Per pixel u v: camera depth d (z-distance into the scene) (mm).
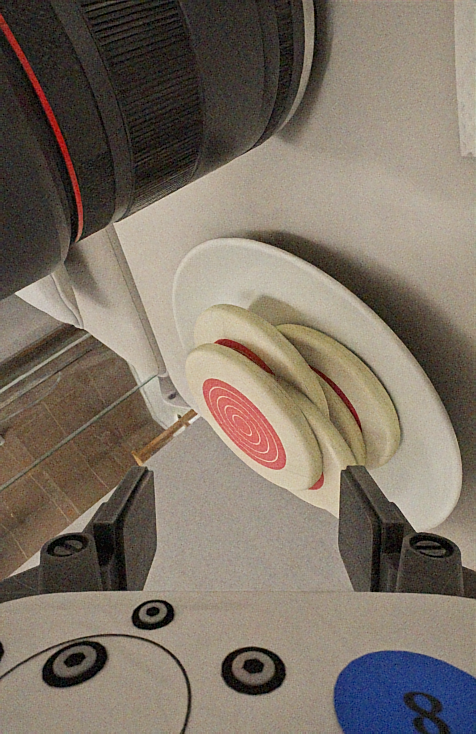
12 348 2312
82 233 125
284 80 136
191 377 263
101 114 102
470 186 139
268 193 204
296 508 1421
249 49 120
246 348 231
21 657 60
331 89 152
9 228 97
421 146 142
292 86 140
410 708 50
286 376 218
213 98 120
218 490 1510
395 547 107
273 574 1290
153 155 117
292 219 203
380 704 50
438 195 148
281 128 164
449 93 128
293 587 1257
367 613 68
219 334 245
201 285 274
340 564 1281
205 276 263
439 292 170
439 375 195
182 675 55
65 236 112
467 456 213
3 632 66
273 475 262
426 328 185
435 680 54
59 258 118
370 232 176
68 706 51
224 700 51
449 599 73
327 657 58
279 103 141
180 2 105
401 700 51
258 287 241
